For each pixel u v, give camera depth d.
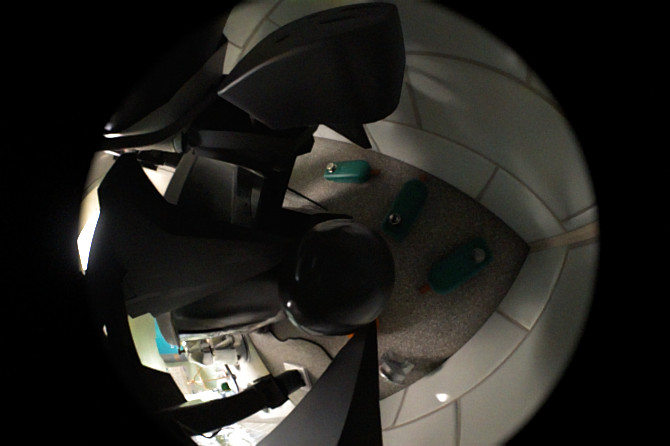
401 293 0.224
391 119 0.151
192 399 0.791
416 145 0.171
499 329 0.099
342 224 0.055
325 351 0.273
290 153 0.068
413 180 0.209
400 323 0.216
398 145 0.202
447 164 0.159
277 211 0.088
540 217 0.067
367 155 0.289
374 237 0.055
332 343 0.273
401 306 0.220
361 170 0.259
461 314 0.167
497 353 0.074
